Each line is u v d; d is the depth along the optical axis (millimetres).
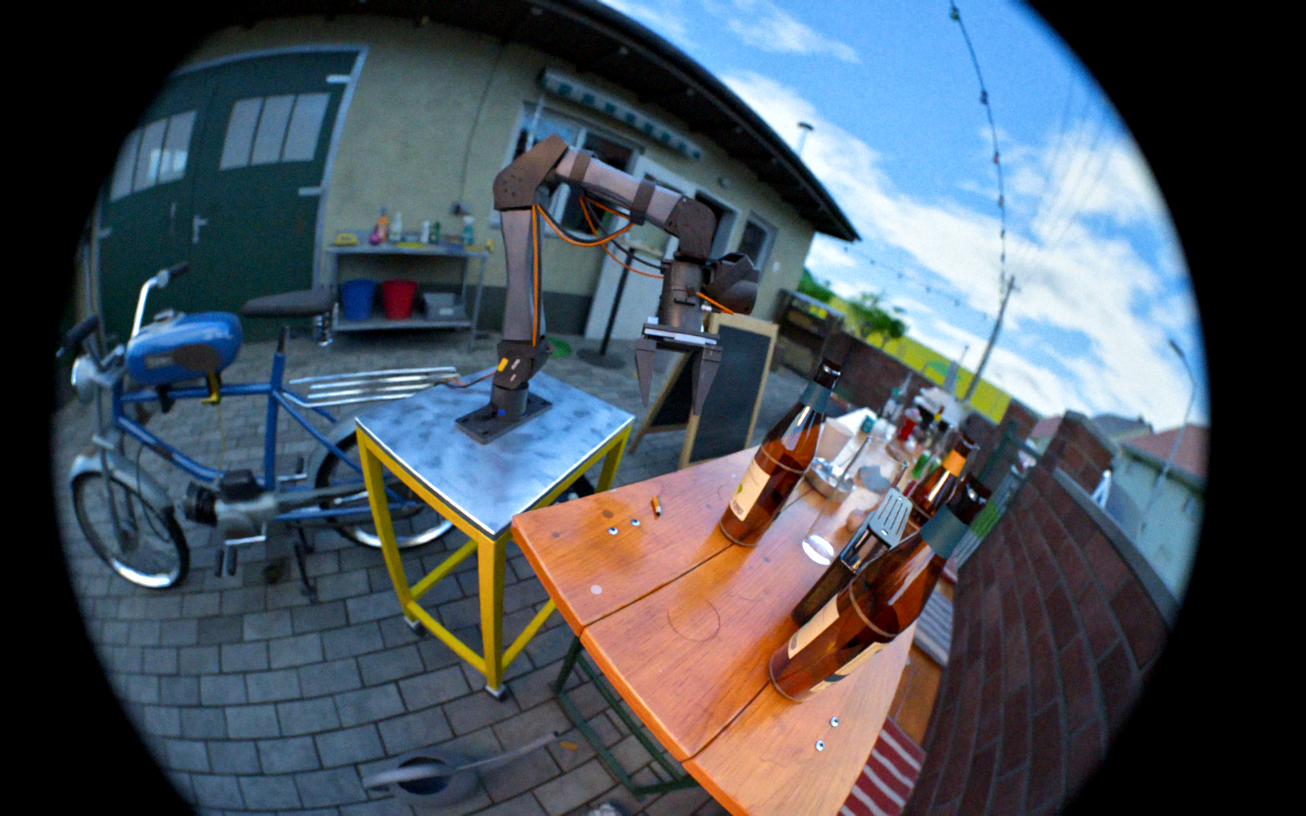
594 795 554
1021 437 1419
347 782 339
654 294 4011
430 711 623
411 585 931
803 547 464
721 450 1842
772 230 4844
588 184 392
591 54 1749
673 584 354
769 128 2531
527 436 563
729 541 439
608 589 328
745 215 4204
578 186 397
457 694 697
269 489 589
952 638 745
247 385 467
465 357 2501
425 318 2340
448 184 2122
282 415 1273
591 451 581
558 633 978
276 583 671
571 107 2237
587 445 593
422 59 1297
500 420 560
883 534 248
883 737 381
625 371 3176
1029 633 359
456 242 2297
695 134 3042
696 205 391
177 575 367
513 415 567
